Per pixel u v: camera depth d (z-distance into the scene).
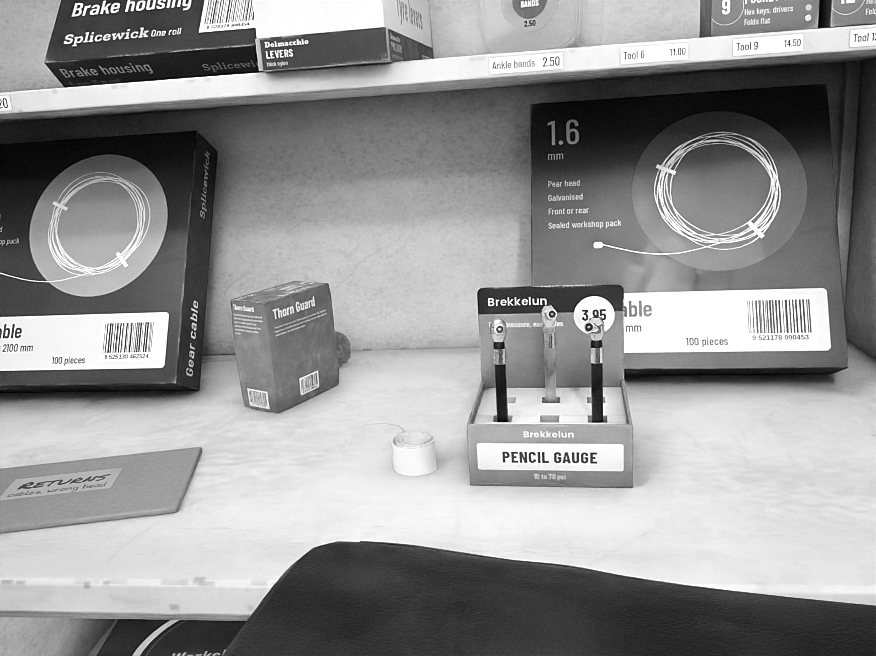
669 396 0.872
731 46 0.728
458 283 1.093
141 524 0.663
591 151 0.939
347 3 0.739
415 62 0.765
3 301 1.002
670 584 0.244
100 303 0.979
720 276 0.886
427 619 0.217
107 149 1.026
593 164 0.936
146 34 0.864
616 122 0.939
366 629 0.209
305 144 1.067
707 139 0.915
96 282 0.986
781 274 0.874
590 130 0.944
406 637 0.208
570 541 0.592
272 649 0.189
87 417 0.931
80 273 0.993
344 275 1.109
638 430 0.786
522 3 0.809
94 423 0.910
